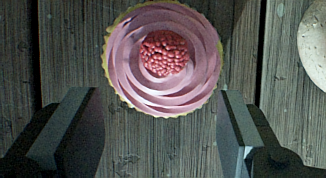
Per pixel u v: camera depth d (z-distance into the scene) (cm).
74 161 6.7
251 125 8.2
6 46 16.2
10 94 16.7
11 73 16.5
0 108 16.7
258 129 8.8
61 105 7.5
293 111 22.0
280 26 20.5
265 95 21.1
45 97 17.3
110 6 17.3
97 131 8.8
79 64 17.5
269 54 20.6
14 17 16.1
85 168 7.5
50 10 16.5
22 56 16.5
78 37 17.2
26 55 16.6
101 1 17.1
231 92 9.9
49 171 6.0
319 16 18.6
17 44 16.4
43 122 7.4
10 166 5.0
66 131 6.6
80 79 17.6
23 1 16.0
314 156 23.2
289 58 21.1
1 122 16.8
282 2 20.2
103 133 9.5
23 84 16.8
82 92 8.2
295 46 21.0
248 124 8.2
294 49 21.1
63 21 16.8
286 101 21.7
